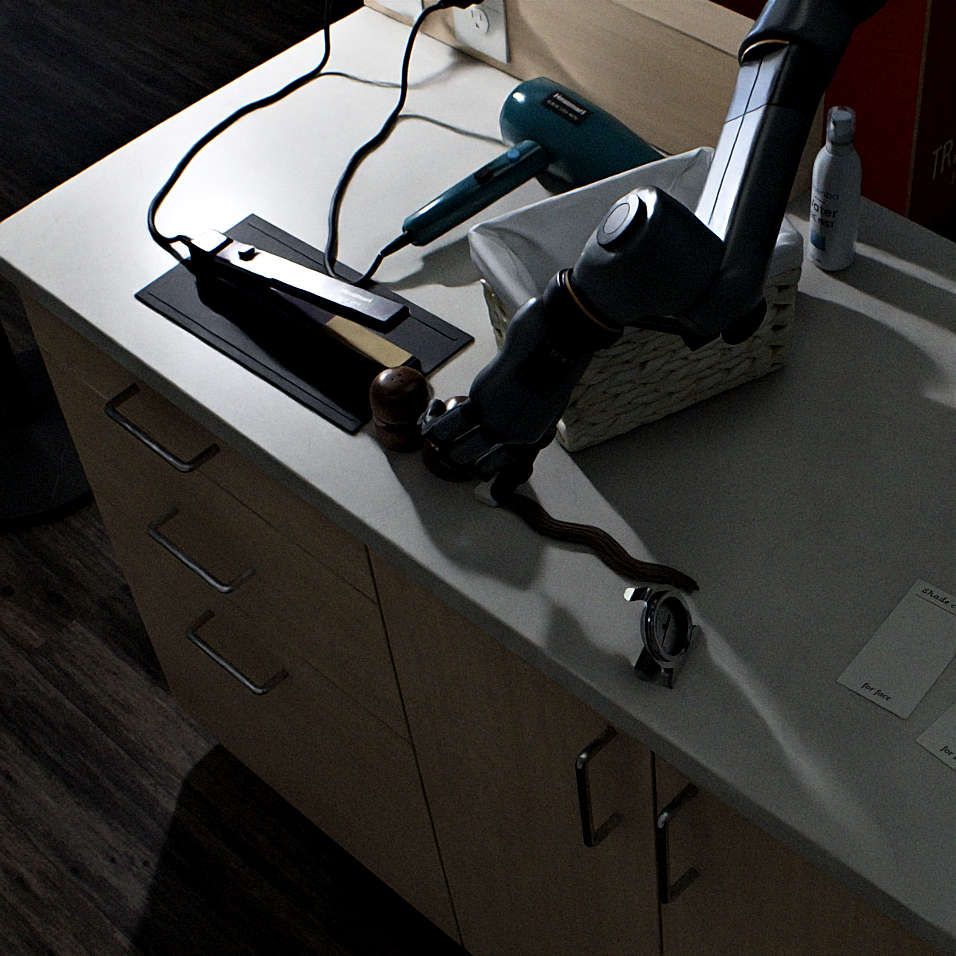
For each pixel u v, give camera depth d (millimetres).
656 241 1152
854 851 1153
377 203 1588
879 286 1526
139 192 1598
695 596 1291
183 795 2231
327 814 2024
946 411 1426
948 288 1528
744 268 1204
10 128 3206
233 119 1674
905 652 1261
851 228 1500
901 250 1560
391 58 1750
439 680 1499
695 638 1266
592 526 1328
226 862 2168
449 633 1417
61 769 2248
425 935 2113
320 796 1995
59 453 2588
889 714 1227
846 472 1378
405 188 1604
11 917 2098
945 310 1508
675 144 1628
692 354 1373
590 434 1372
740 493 1360
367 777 1821
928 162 2810
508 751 1495
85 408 1708
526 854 1633
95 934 2090
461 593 1288
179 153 1640
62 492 2543
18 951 2068
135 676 2353
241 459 1493
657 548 1321
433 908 1970
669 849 1395
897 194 2842
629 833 1429
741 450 1390
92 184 1607
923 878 1141
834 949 1307
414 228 1513
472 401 1219
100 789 2231
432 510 1340
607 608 1281
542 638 1262
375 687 1623
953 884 1139
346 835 2025
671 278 1170
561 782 1458
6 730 2285
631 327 1300
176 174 1609
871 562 1318
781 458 1386
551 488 1358
